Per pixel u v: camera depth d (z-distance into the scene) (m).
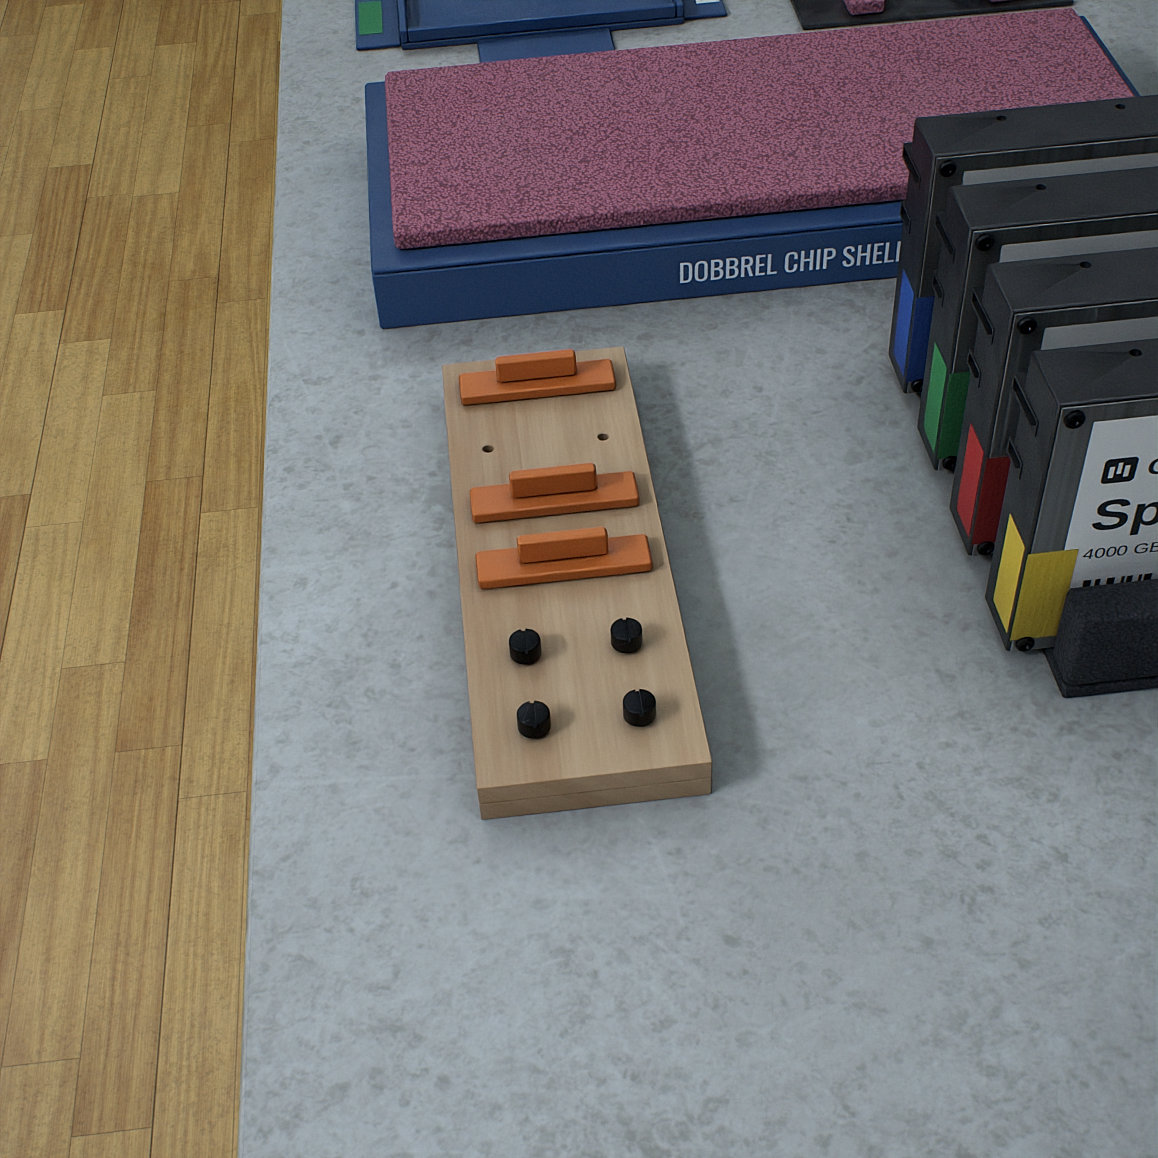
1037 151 0.549
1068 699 0.518
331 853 0.489
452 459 0.588
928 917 0.464
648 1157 0.418
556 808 0.495
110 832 1.554
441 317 0.669
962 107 0.698
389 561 0.576
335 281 0.697
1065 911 0.464
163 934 1.472
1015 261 0.503
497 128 0.703
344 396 0.642
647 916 0.469
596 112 0.708
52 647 1.727
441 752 0.514
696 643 0.542
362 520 0.591
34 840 1.551
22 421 1.995
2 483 1.916
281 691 0.535
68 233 2.283
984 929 0.461
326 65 0.830
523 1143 0.423
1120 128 0.554
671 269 0.665
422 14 0.856
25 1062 1.388
